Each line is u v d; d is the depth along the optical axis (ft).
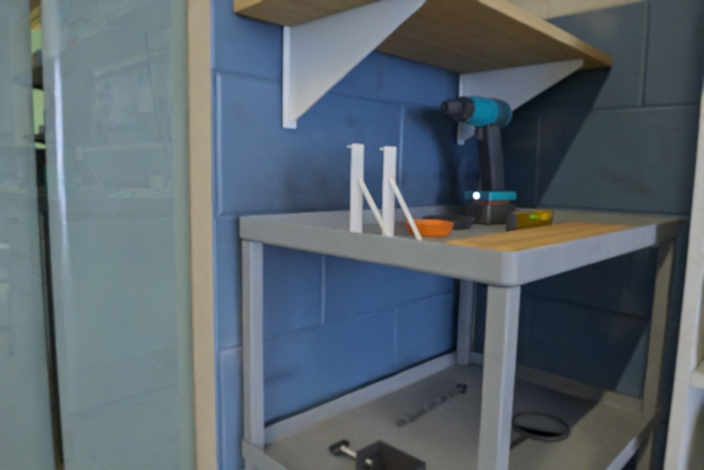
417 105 3.371
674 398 2.394
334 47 2.332
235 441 2.592
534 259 1.518
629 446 2.509
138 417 5.894
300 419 2.787
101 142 9.503
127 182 8.794
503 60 3.175
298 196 2.730
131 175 8.638
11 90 14.091
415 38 2.711
